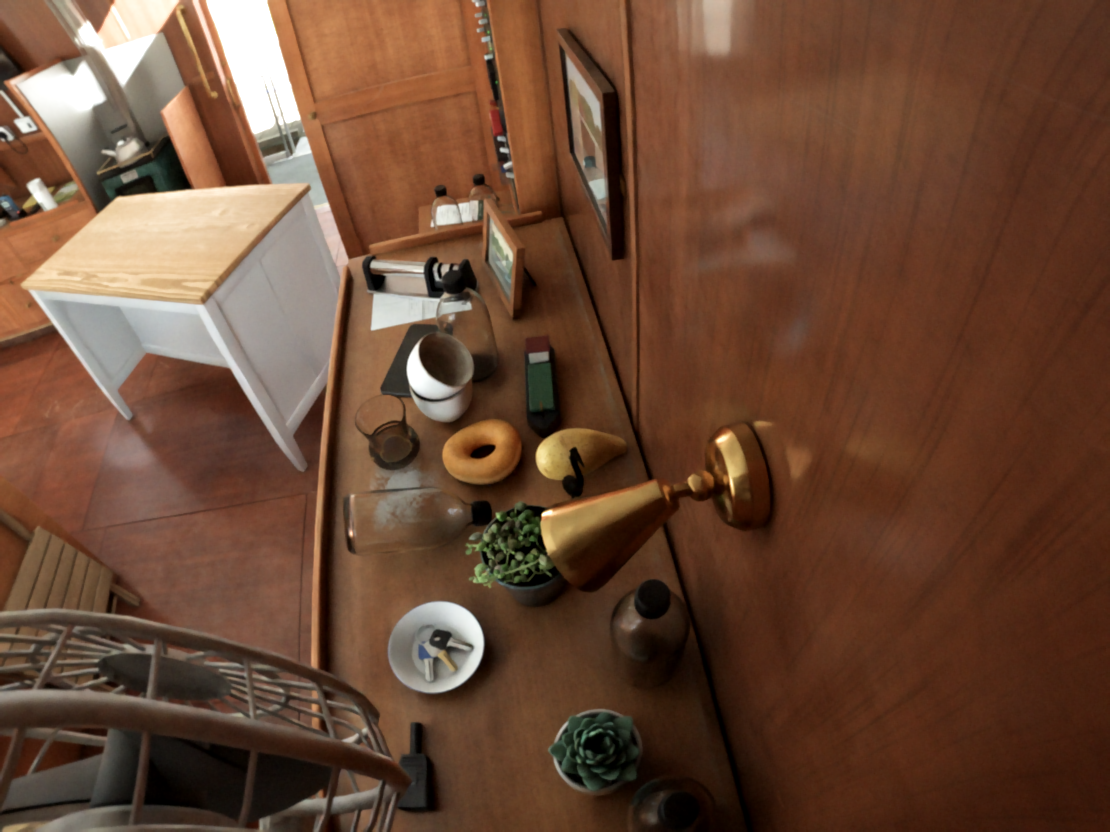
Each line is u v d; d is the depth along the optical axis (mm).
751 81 268
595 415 875
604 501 405
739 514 376
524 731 608
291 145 4312
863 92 182
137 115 2836
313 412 2553
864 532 254
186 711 115
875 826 252
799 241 268
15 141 2752
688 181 408
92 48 2325
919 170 166
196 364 2858
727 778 551
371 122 2359
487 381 937
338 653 680
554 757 530
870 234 207
